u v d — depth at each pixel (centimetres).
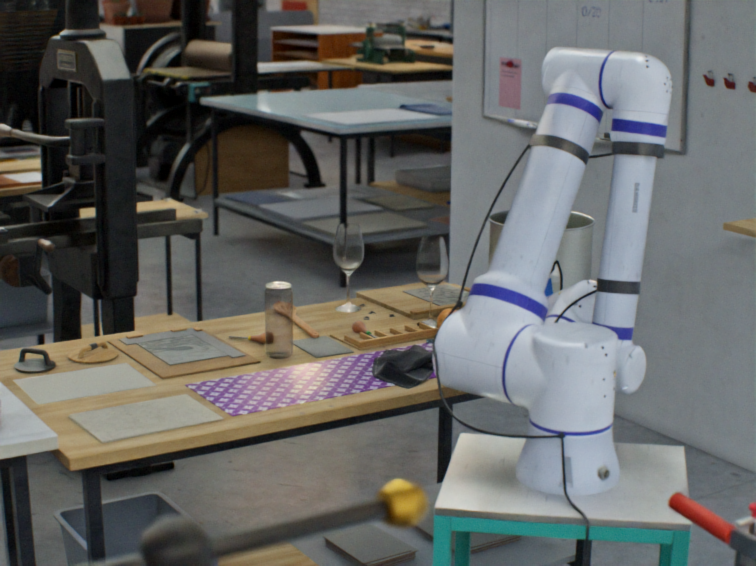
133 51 1096.5
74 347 324.2
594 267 535.1
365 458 487.2
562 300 280.9
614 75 262.6
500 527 239.6
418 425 521.6
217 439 270.0
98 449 258.1
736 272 469.2
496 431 515.4
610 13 505.5
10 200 528.4
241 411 280.4
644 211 264.3
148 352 319.1
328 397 289.9
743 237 464.2
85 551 300.8
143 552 120.8
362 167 1129.5
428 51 1223.1
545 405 246.4
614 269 265.2
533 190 263.5
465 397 308.7
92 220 494.3
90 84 448.0
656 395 512.8
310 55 1358.3
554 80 271.5
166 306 690.2
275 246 830.1
